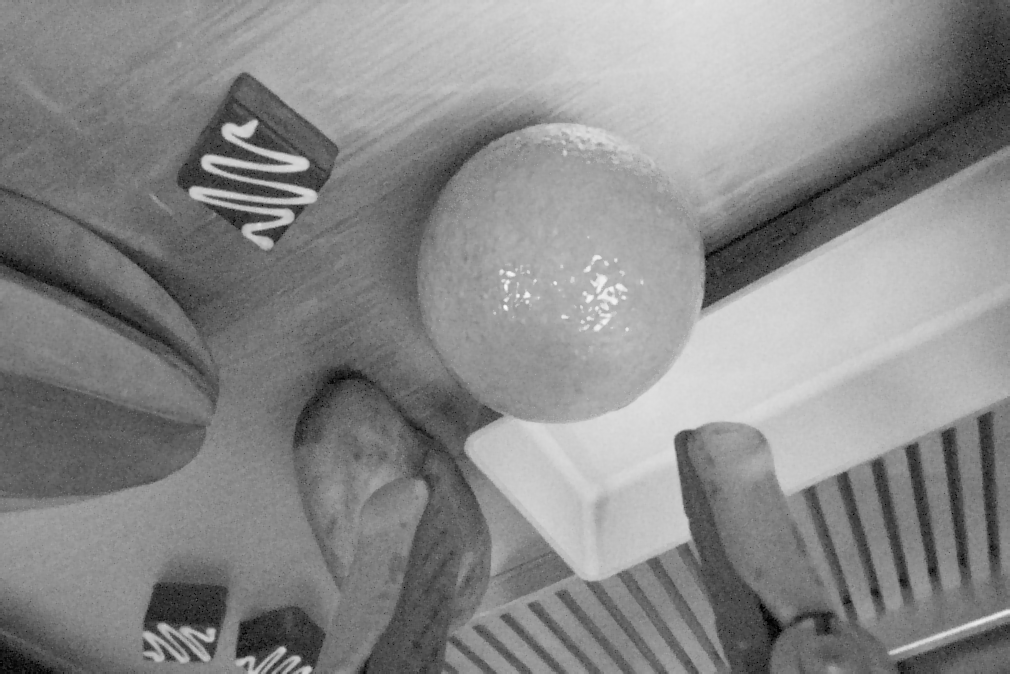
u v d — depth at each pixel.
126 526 0.266
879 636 0.339
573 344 0.142
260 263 0.205
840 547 0.307
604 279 0.139
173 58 0.169
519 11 0.172
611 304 0.140
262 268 0.206
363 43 0.172
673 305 0.147
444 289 0.152
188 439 0.180
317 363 0.230
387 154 0.190
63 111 0.173
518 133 0.159
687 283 0.150
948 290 0.238
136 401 0.172
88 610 0.293
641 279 0.141
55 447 0.155
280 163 0.170
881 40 0.187
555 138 0.151
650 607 0.338
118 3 0.160
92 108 0.173
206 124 0.179
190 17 0.164
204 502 0.263
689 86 0.188
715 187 0.208
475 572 0.243
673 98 0.190
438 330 0.159
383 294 0.217
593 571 0.266
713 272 0.208
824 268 0.226
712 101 0.192
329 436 0.209
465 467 0.269
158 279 0.204
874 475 0.296
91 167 0.182
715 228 0.217
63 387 0.167
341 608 0.090
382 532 0.098
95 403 0.168
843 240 0.184
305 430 0.213
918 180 0.184
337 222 0.200
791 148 0.203
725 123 0.196
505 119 0.188
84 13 0.161
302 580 0.299
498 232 0.143
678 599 0.337
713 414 0.261
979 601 0.329
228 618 0.309
